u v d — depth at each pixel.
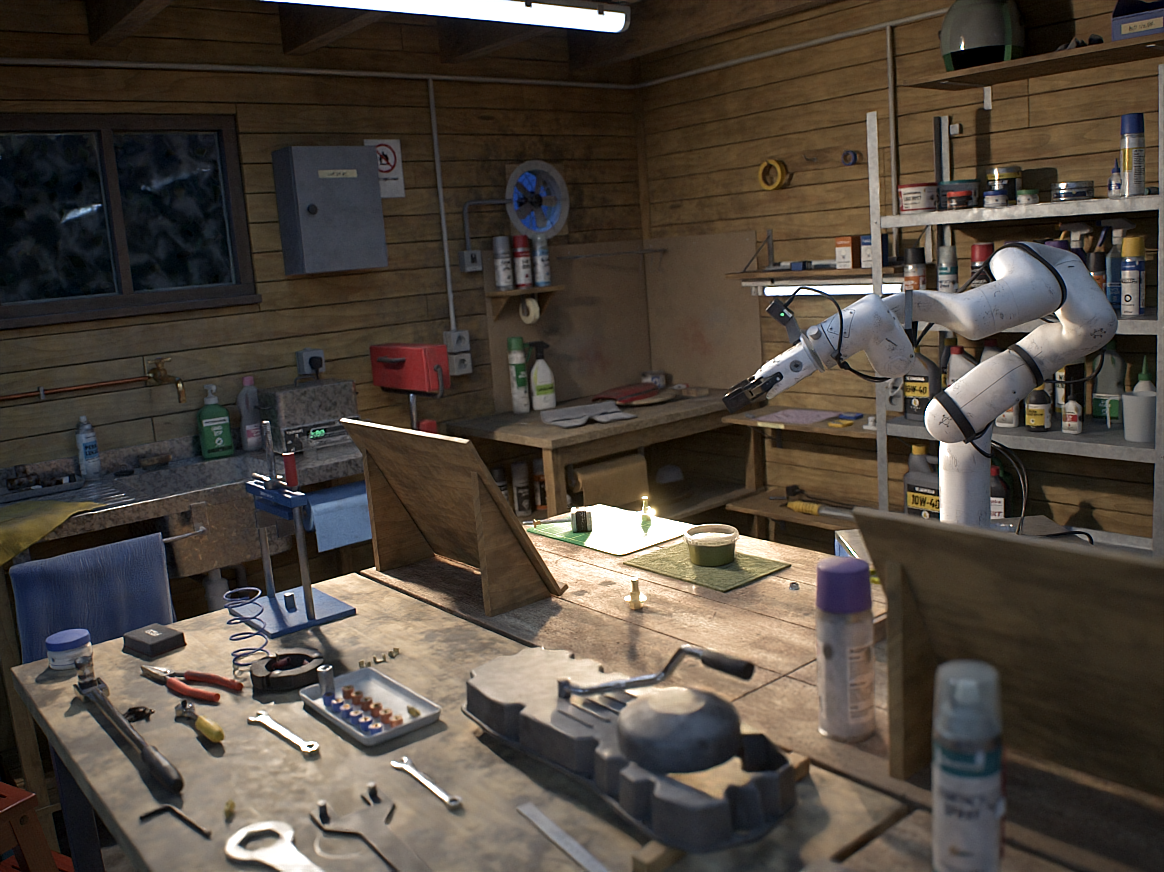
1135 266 2.486
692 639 1.458
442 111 3.641
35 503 2.619
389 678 1.362
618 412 3.658
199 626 1.667
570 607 1.630
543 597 1.675
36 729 2.942
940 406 1.842
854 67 3.382
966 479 1.908
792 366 1.696
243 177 3.209
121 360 3.016
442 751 1.179
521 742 1.129
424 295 3.664
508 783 1.096
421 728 1.242
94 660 1.545
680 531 1.999
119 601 2.471
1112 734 0.938
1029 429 2.771
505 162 3.836
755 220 3.827
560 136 3.988
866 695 1.120
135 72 2.964
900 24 3.224
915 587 1.002
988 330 1.675
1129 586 0.806
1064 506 3.073
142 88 2.981
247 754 1.204
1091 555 0.814
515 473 3.813
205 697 1.363
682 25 3.492
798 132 3.626
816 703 1.226
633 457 3.559
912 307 1.751
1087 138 2.834
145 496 2.634
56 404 2.909
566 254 4.047
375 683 1.380
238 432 3.243
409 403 3.374
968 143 3.117
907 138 3.277
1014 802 0.977
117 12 2.642
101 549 2.455
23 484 2.743
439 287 3.699
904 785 1.026
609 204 4.178
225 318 3.208
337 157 3.231
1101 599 0.837
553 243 4.013
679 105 4.025
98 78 2.900
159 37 3.003
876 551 1.008
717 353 4.084
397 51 3.526
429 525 1.889
